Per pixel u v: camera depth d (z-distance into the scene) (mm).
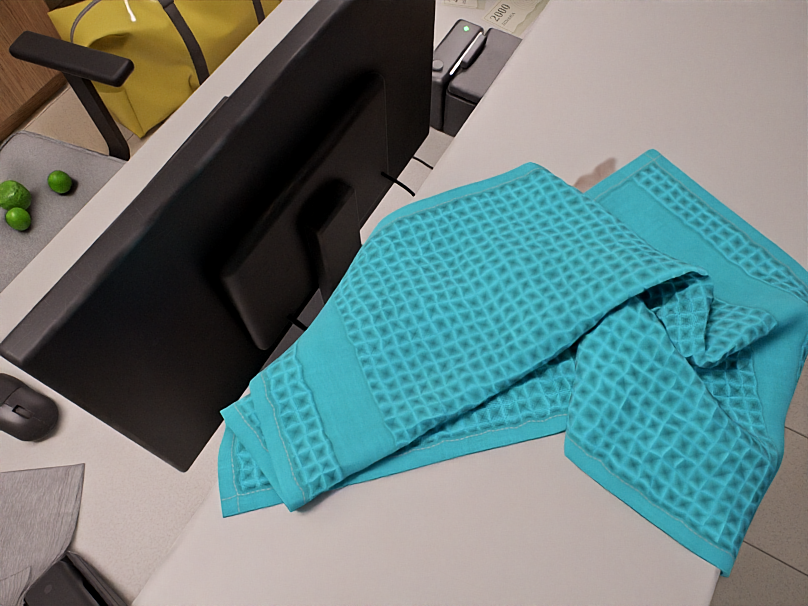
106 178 1248
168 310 460
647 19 532
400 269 418
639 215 440
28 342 361
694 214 440
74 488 713
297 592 338
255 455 365
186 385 537
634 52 515
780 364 390
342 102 553
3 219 1208
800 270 420
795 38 521
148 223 398
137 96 1790
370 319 394
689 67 507
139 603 337
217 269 476
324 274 614
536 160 466
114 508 705
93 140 1893
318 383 377
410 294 403
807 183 455
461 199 447
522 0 1069
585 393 369
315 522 354
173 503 707
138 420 493
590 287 377
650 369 361
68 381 396
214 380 581
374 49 561
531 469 366
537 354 377
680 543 346
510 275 401
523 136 477
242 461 366
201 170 419
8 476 720
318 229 548
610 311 377
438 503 358
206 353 543
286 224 520
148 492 713
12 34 1736
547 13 536
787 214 444
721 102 490
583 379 372
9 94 1809
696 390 353
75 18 1651
